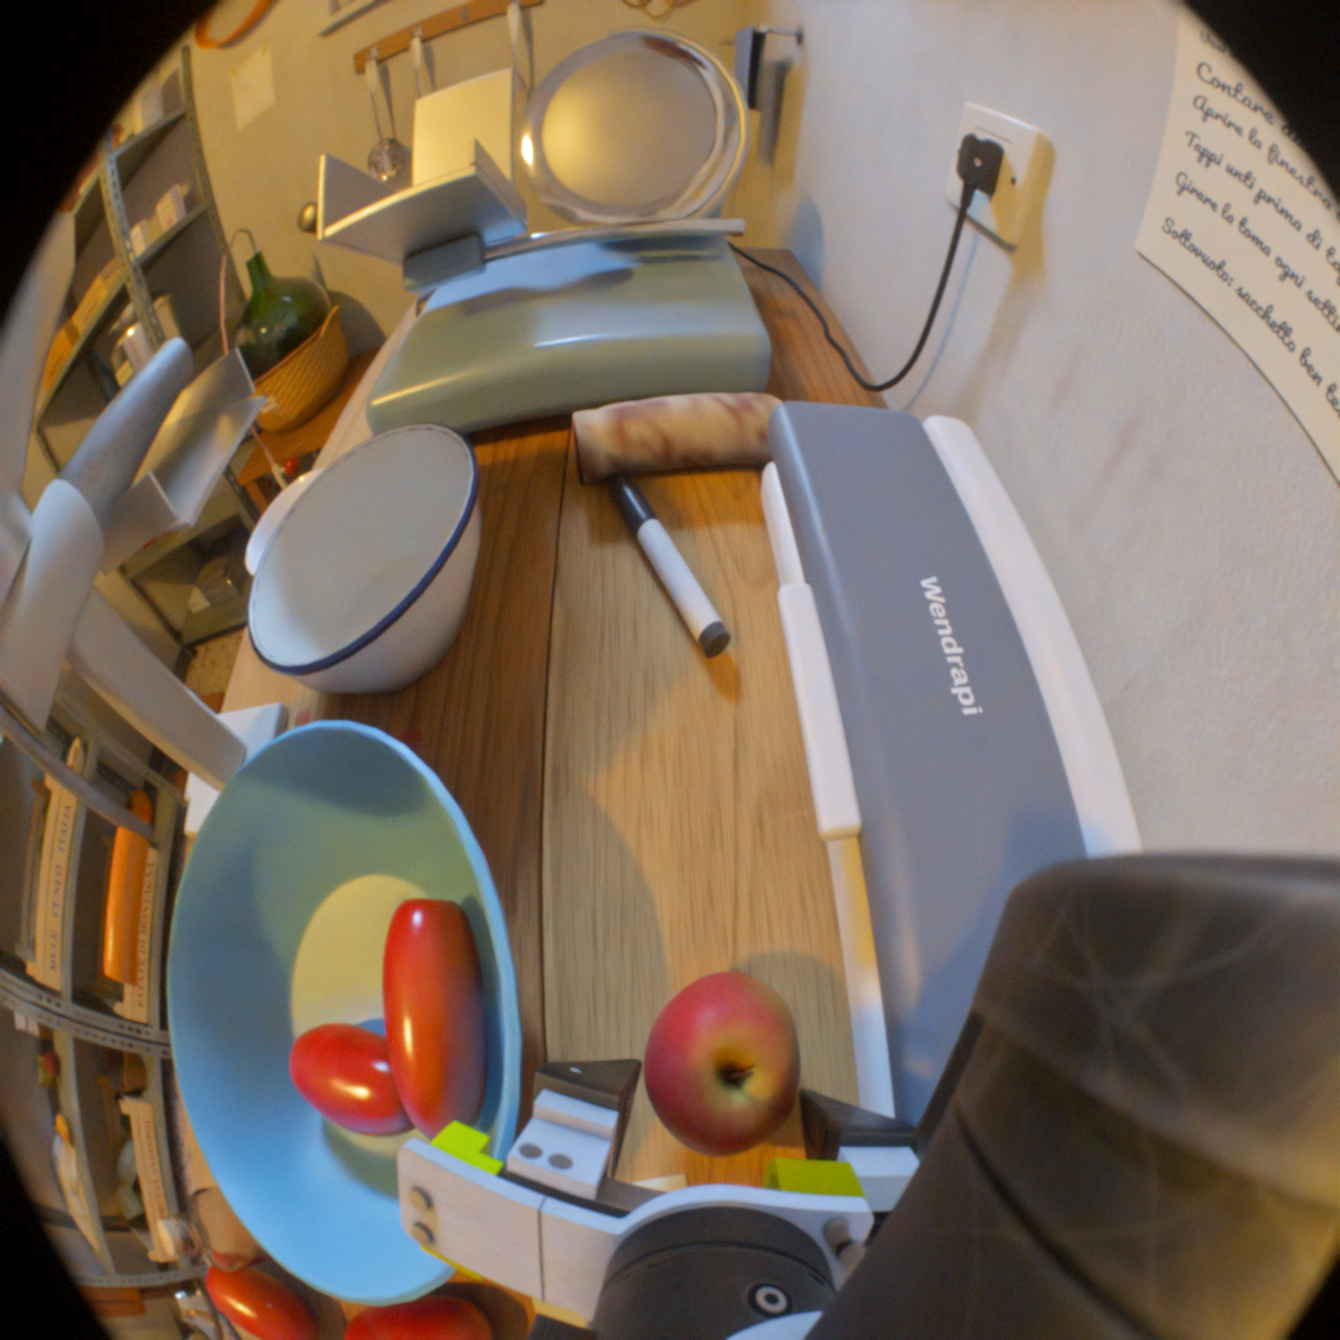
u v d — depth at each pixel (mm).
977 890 150
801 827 239
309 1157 141
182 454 139
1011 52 100
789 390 389
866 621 192
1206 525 120
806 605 209
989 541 223
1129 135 69
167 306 435
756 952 216
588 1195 88
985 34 106
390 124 541
